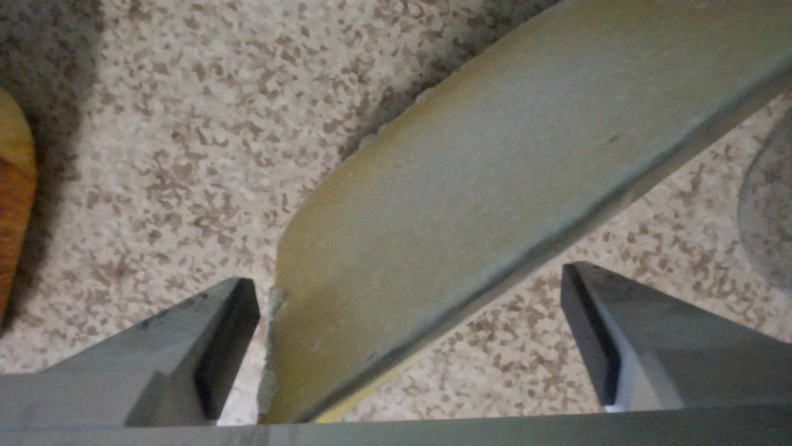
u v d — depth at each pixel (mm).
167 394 70
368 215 119
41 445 50
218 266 176
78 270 178
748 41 77
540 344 176
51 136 172
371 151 154
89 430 51
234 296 98
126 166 173
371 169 142
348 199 135
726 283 172
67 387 68
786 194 167
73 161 173
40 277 179
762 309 173
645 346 73
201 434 50
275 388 88
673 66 85
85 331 181
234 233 175
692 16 93
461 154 112
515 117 109
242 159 171
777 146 166
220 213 174
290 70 167
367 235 110
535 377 178
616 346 79
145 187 173
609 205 74
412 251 93
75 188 174
